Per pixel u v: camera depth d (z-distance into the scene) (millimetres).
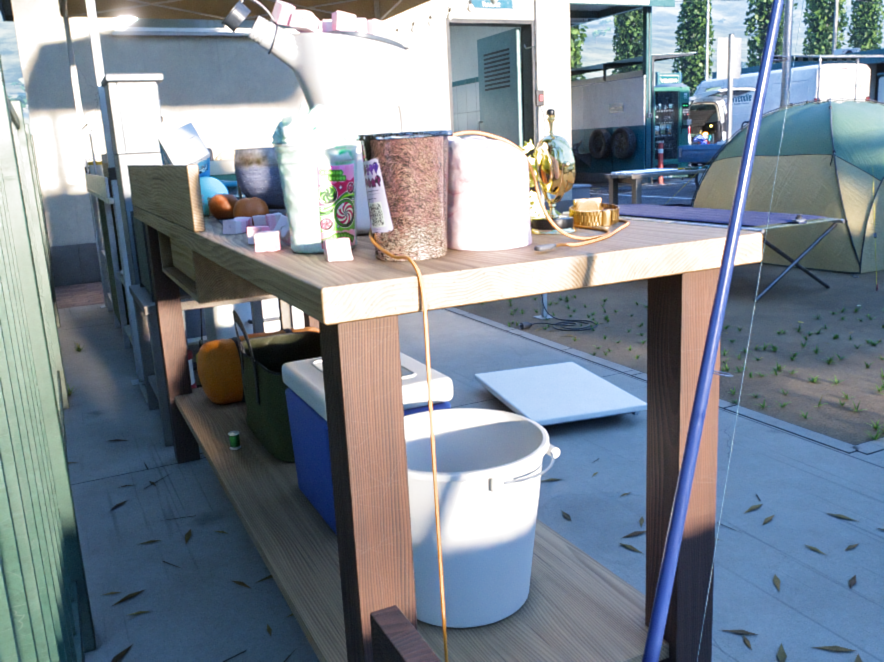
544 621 1246
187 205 1491
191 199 1448
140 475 2499
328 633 1244
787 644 1520
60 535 1465
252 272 1070
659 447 1134
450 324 4368
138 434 2874
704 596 1170
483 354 3714
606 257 942
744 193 752
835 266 5294
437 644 1203
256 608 1733
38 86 6178
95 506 2290
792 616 1606
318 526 1601
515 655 1168
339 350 857
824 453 2393
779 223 4617
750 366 3308
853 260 5203
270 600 1761
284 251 1104
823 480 2212
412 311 847
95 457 2671
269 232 1106
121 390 3437
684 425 1092
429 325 4370
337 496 942
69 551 1557
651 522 1175
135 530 2129
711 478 1133
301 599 1343
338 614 1294
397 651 743
